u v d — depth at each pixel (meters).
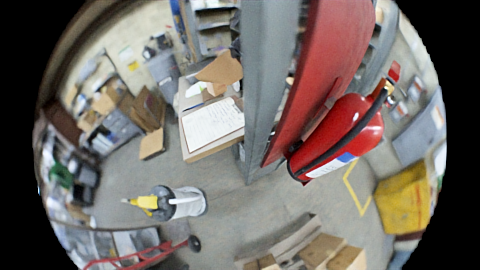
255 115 0.167
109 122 0.962
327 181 1.030
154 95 1.800
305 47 0.079
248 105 0.176
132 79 1.226
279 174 1.164
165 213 0.444
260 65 0.095
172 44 1.122
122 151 1.444
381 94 0.051
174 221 0.873
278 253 0.586
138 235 0.574
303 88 0.128
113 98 0.862
